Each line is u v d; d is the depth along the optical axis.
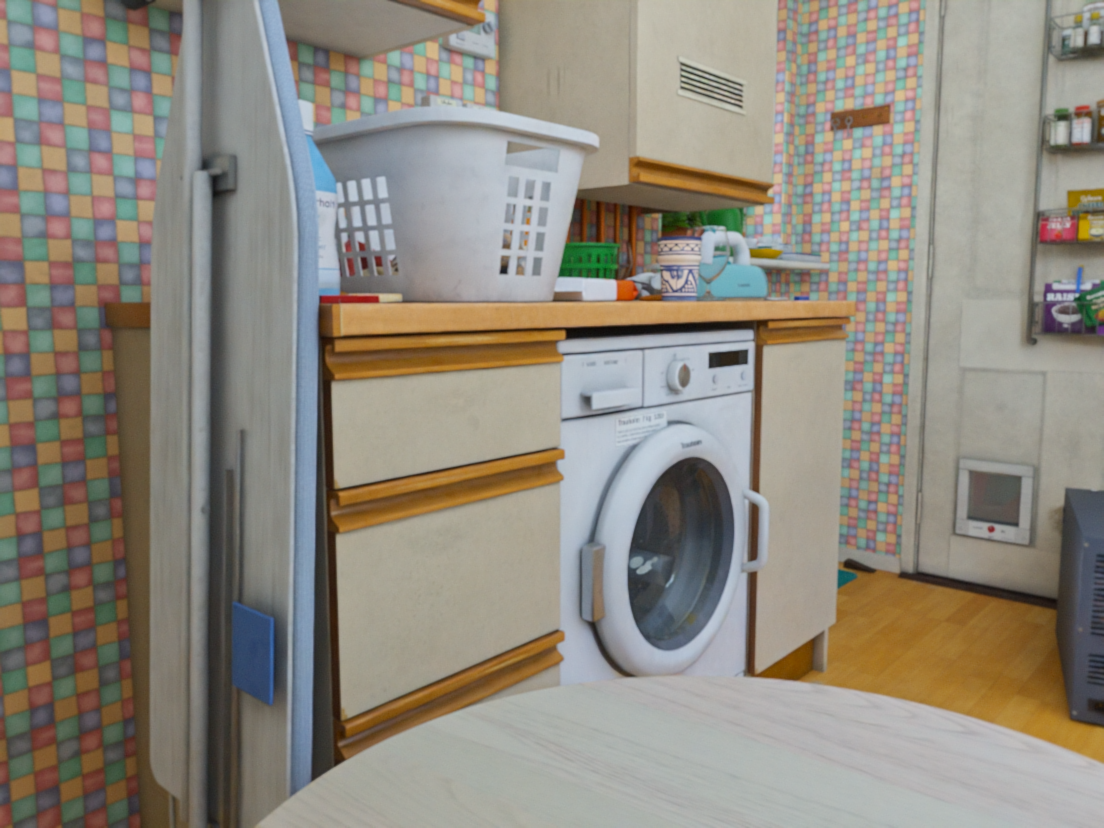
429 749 1.007
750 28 2.018
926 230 2.775
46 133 1.286
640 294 2.007
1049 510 2.626
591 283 1.508
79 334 1.341
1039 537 2.651
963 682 2.100
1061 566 2.304
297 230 0.965
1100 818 0.874
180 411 1.145
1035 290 2.608
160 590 1.199
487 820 0.870
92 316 1.353
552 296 1.370
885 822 0.867
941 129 2.732
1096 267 2.494
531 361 1.241
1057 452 2.599
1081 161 2.496
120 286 1.380
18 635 1.308
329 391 1.007
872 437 2.959
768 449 1.810
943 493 2.823
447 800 0.905
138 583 1.388
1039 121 2.496
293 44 1.573
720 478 1.638
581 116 1.810
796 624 1.973
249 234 1.021
